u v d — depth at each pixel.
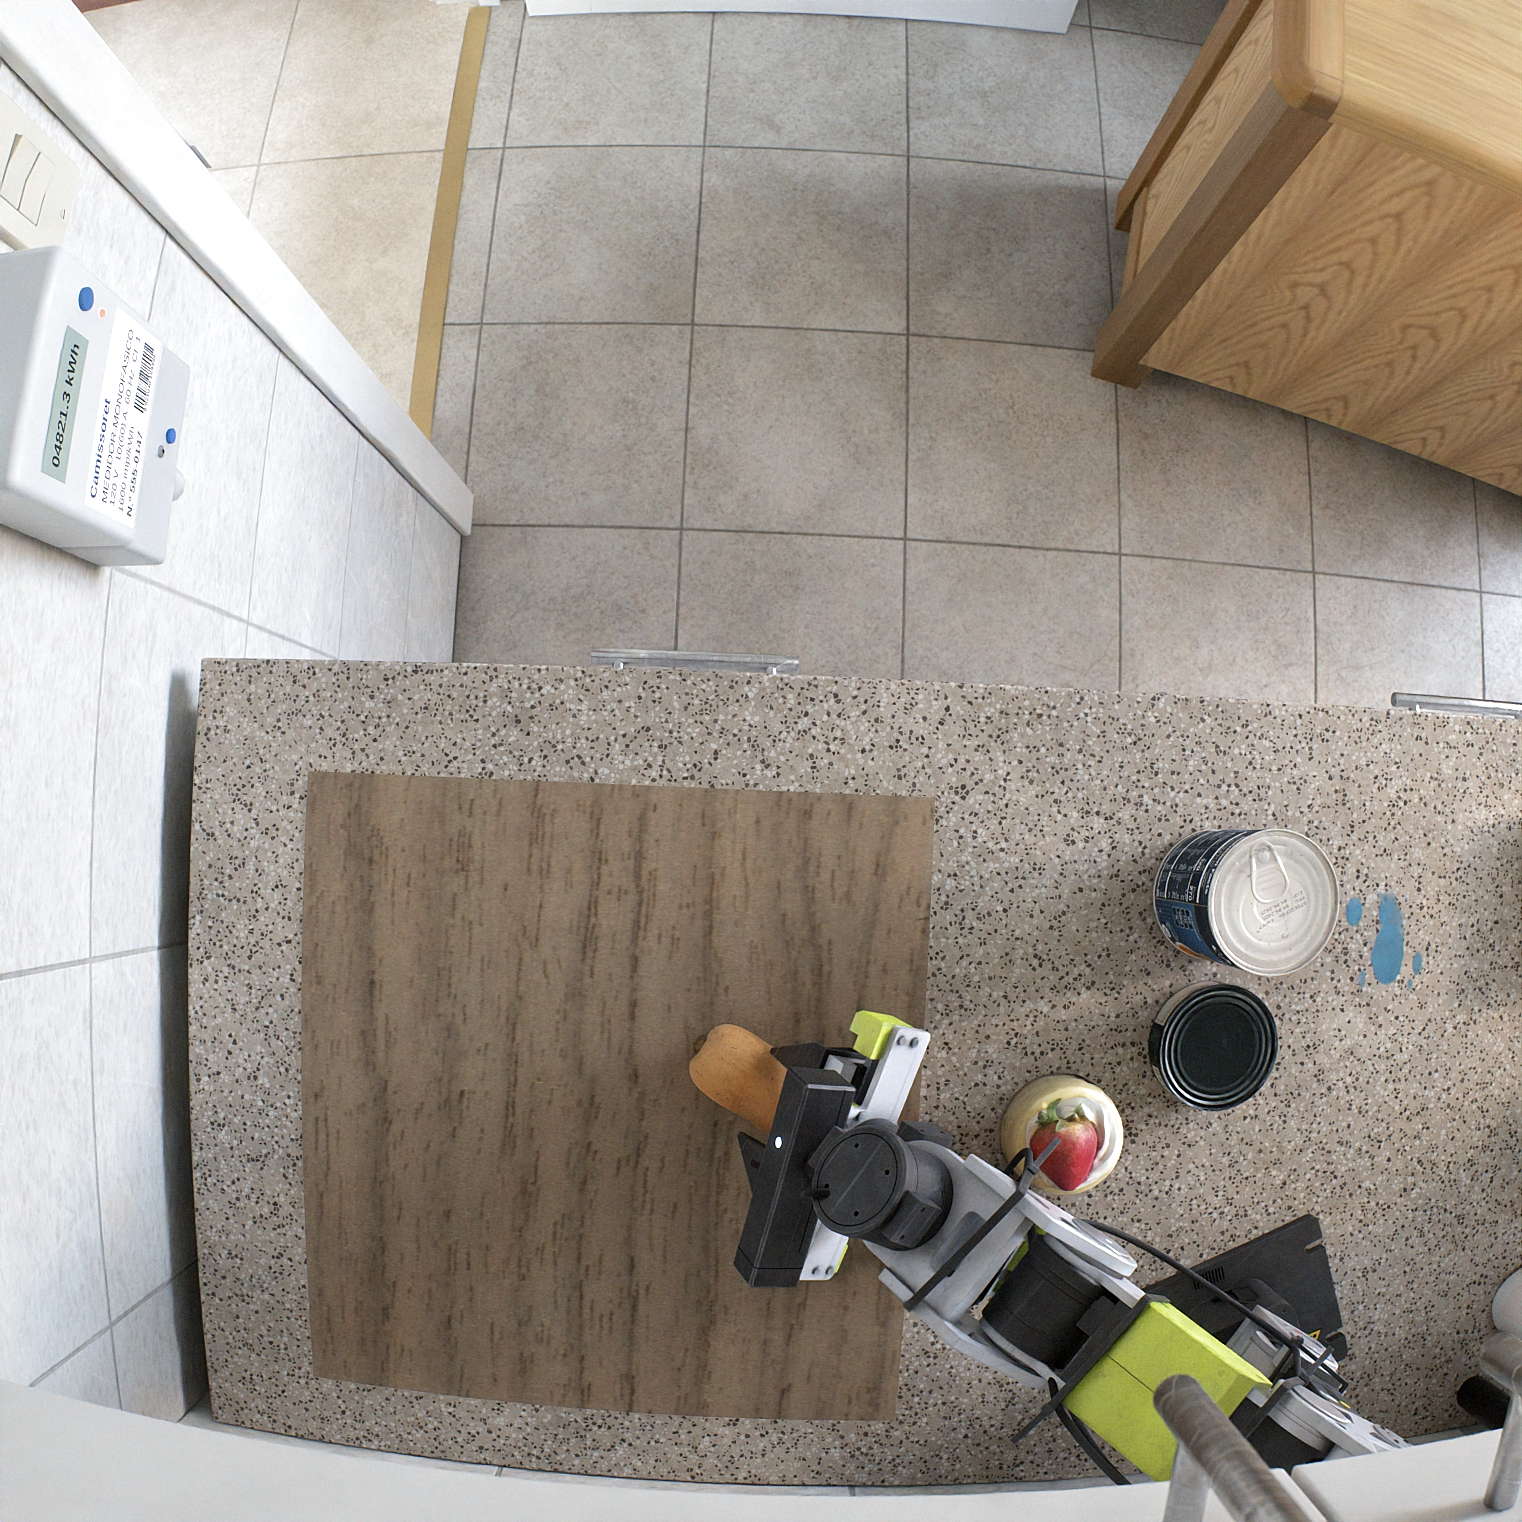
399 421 1.363
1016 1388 0.838
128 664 0.796
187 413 0.850
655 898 0.851
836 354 1.777
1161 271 1.421
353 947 0.850
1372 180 1.050
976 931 0.850
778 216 1.786
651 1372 0.838
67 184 0.612
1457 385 1.411
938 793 0.854
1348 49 0.927
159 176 0.715
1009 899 0.851
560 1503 0.283
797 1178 0.673
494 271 1.783
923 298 1.780
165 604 0.848
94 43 0.590
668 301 1.781
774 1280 0.682
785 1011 0.848
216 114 1.797
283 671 0.858
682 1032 0.847
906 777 0.854
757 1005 0.848
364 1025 0.848
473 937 0.850
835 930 0.850
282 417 1.044
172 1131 0.871
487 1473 0.825
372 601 1.366
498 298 1.781
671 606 1.764
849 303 1.780
